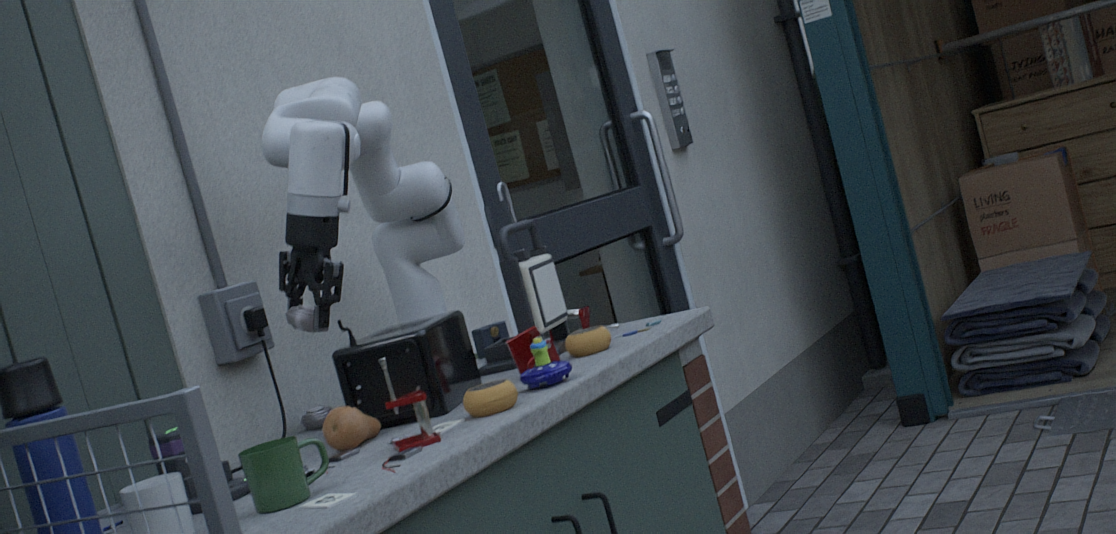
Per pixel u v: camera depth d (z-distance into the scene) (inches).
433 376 82.48
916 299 174.13
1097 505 128.14
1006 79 250.19
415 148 113.08
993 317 177.89
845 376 200.86
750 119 187.24
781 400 175.69
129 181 84.37
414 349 81.92
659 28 165.04
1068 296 172.63
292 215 74.02
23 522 73.26
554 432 80.91
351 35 108.31
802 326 188.85
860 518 143.85
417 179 95.58
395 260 98.36
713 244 166.26
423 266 110.63
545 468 79.18
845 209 207.68
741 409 163.30
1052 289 177.98
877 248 175.22
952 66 243.31
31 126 79.11
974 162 243.26
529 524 76.45
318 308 74.45
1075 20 236.28
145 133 86.39
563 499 80.26
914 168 202.71
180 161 88.63
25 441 59.97
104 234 82.10
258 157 95.48
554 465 80.14
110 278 81.81
